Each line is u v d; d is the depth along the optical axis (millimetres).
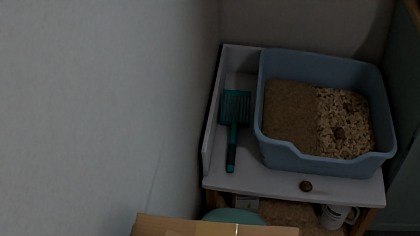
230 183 1097
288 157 1033
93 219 386
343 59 1172
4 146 218
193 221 351
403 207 1099
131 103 487
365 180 1051
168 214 762
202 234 341
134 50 478
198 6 889
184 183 913
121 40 428
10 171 227
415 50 852
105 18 374
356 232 1169
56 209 301
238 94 1271
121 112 453
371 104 1168
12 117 227
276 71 1277
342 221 1240
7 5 203
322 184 1062
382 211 1128
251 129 1225
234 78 1391
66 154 317
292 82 1274
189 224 349
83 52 333
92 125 371
